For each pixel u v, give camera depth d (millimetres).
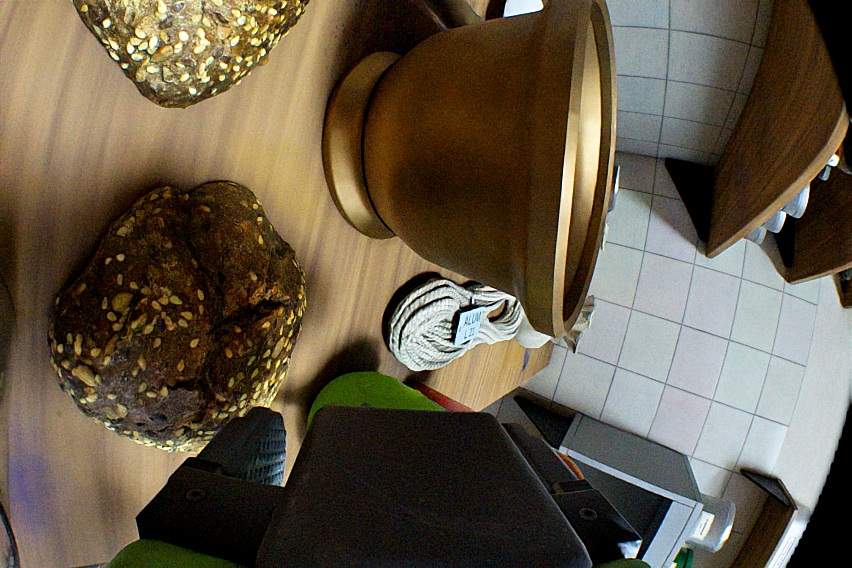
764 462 441
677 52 396
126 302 110
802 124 158
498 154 112
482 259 139
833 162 138
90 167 111
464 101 121
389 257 255
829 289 345
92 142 110
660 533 450
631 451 637
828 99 81
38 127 93
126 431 117
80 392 104
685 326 687
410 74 143
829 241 258
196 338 118
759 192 317
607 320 839
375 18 197
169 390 117
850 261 157
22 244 97
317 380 226
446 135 127
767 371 495
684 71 425
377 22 199
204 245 128
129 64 100
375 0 194
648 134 685
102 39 92
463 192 128
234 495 60
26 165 93
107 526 133
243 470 84
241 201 147
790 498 268
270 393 151
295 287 159
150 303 113
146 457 147
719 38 305
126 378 109
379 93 164
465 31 135
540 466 83
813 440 303
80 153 107
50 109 95
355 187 193
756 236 503
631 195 819
